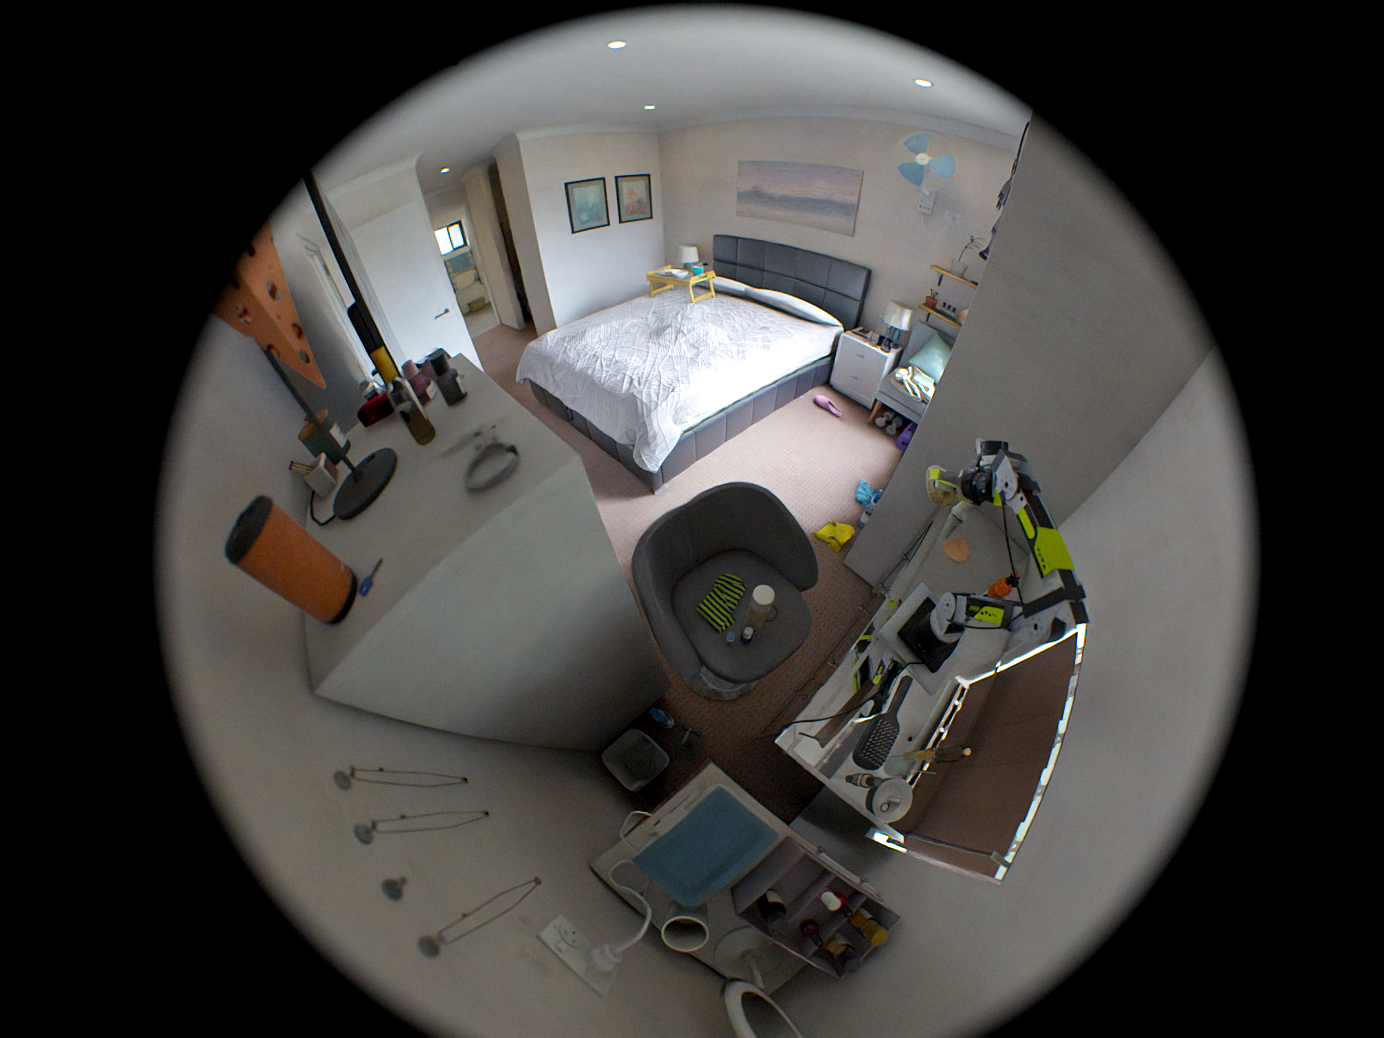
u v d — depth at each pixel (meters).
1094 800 0.189
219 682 0.087
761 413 2.234
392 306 1.523
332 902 0.072
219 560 0.128
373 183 0.737
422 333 1.888
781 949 0.352
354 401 0.897
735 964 0.334
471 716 0.470
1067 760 0.284
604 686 0.843
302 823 0.099
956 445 0.938
